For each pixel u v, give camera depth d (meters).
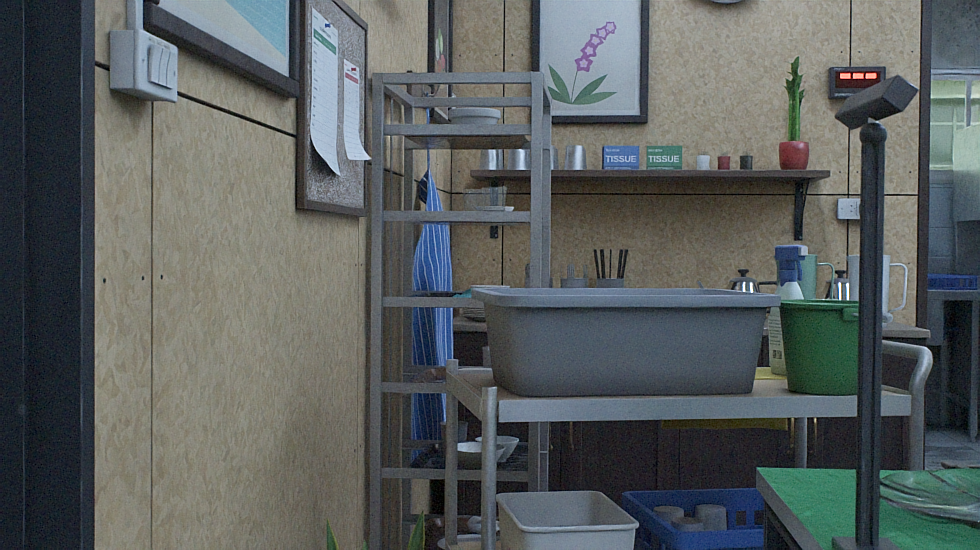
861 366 1.201
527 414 1.939
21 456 1.245
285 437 2.067
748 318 2.085
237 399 1.794
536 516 2.343
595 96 4.173
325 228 2.347
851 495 1.508
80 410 1.251
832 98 4.078
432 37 3.656
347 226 2.548
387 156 3.006
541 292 2.361
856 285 3.688
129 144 1.378
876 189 1.196
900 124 4.079
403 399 3.192
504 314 2.070
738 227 4.142
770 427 2.538
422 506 3.650
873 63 4.084
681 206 4.160
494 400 1.929
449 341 3.487
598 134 4.184
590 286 4.198
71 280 1.248
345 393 2.544
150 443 1.451
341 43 2.415
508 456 3.001
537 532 2.047
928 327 6.713
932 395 7.406
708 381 2.090
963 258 7.292
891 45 4.077
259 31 1.855
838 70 4.062
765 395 2.094
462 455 2.816
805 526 1.336
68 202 1.247
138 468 1.414
